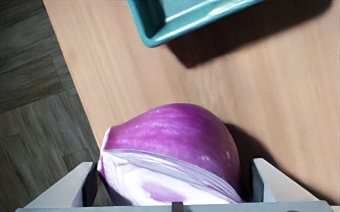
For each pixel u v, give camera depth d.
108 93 0.267
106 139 0.231
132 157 0.225
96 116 0.275
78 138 1.291
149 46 0.230
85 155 1.310
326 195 0.273
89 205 0.220
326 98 0.249
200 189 0.237
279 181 0.214
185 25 0.223
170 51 0.252
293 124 0.258
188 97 0.261
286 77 0.248
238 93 0.256
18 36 1.193
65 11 0.251
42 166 1.349
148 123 0.222
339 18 0.231
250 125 0.262
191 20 0.224
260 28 0.239
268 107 0.256
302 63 0.243
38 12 1.158
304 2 0.231
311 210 0.152
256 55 0.245
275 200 0.193
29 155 1.340
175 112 0.223
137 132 0.221
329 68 0.242
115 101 0.269
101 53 0.258
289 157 0.267
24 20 1.172
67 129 1.285
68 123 1.276
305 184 0.272
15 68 1.232
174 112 0.223
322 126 0.256
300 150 0.264
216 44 0.246
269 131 0.262
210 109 0.262
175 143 0.210
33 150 1.330
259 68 0.248
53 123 1.283
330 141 0.259
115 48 0.255
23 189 1.394
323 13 0.231
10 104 1.280
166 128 0.216
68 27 0.255
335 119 0.253
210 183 0.223
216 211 0.151
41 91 1.248
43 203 0.190
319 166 0.266
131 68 0.259
